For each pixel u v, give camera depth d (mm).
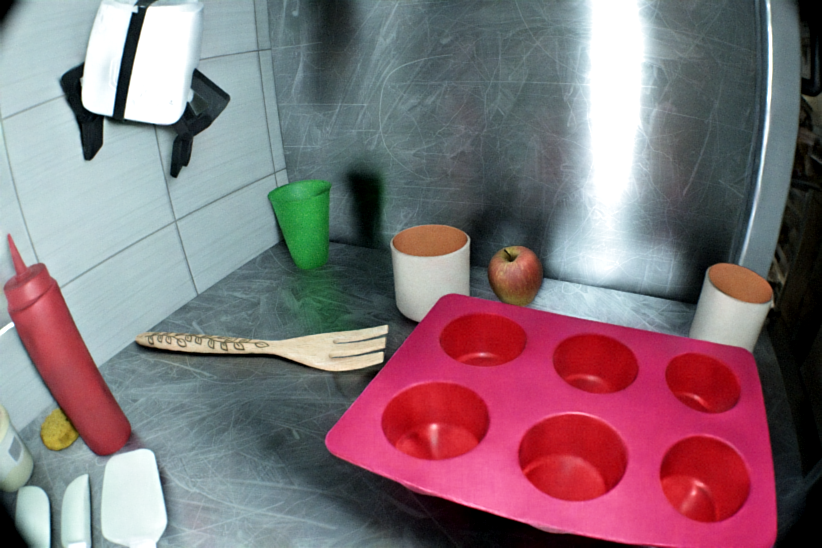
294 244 540
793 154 300
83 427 256
